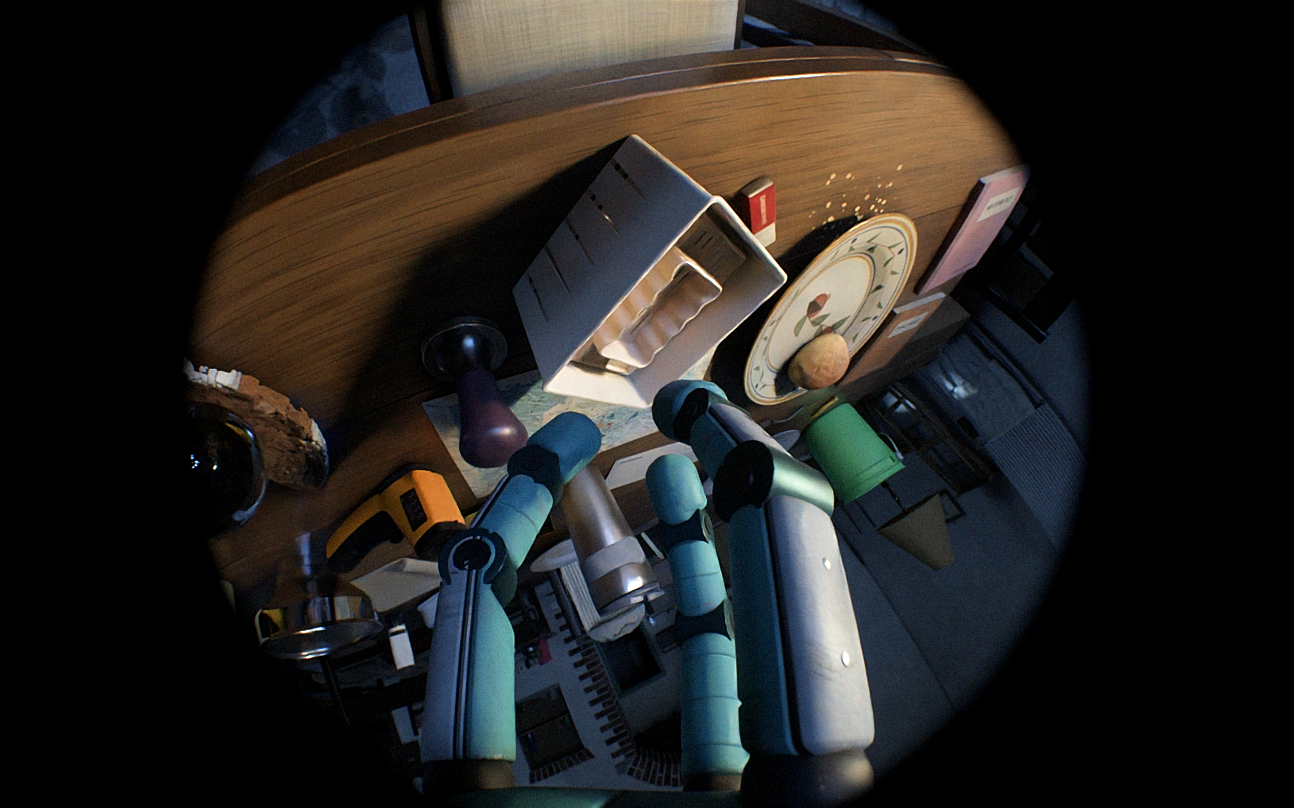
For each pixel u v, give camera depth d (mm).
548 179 211
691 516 148
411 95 679
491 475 445
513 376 328
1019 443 2449
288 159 176
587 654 4403
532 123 184
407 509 335
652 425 536
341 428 284
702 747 98
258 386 210
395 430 315
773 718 51
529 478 123
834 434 920
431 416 320
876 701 4059
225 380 190
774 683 54
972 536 3177
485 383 248
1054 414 2138
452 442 362
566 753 4001
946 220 451
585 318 207
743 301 258
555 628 4550
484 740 71
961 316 1930
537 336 232
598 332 233
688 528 146
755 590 65
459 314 256
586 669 4324
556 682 4247
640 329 268
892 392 3190
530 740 3999
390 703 1034
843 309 501
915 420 3398
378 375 263
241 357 200
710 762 94
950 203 422
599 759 3842
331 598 363
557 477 130
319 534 381
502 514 112
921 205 399
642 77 209
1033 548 2594
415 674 1886
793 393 627
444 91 385
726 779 91
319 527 372
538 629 2899
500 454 229
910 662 4256
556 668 4324
